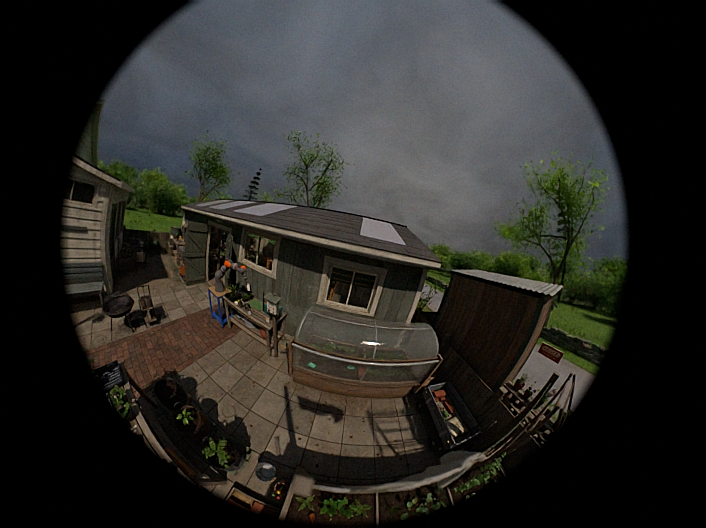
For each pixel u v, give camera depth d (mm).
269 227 1912
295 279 2023
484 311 935
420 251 1889
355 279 2096
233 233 2232
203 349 720
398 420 493
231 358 927
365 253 1648
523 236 2421
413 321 2674
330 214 3328
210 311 1552
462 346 1016
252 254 5820
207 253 2445
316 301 1968
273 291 2058
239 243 2193
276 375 1050
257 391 650
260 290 2091
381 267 1900
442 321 1790
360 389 963
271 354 1419
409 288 1835
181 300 1148
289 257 2048
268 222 1999
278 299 1416
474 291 1275
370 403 834
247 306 1556
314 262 1993
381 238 2110
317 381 1027
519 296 470
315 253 1998
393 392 906
